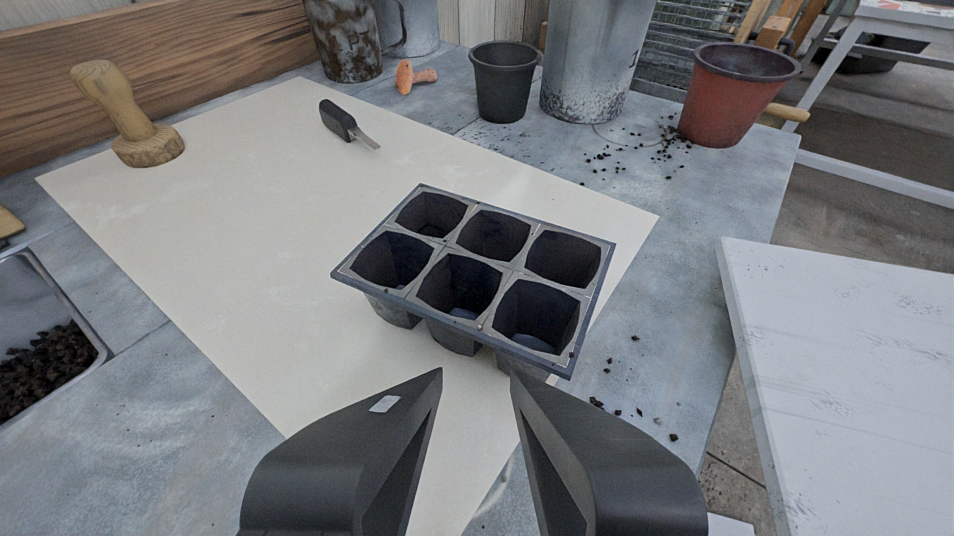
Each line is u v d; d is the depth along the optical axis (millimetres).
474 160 368
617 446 74
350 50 461
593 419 88
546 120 425
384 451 77
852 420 175
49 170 359
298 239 293
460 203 246
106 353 231
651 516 62
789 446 167
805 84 2538
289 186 339
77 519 172
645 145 390
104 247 287
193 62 430
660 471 66
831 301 221
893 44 2415
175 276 268
